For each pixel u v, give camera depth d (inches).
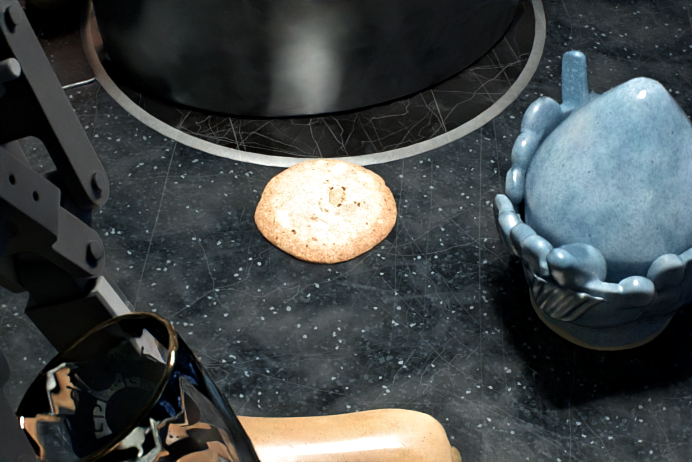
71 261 14.30
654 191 25.48
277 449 24.14
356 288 29.28
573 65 28.13
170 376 13.65
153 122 32.38
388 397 27.45
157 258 29.71
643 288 25.64
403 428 24.66
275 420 24.73
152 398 13.47
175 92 32.35
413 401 27.40
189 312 28.76
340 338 28.40
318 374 27.79
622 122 25.38
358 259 29.81
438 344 28.35
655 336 28.41
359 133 32.29
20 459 12.83
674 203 25.63
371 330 28.55
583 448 26.72
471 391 27.58
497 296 29.22
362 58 31.47
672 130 25.42
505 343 28.40
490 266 29.76
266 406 27.24
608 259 25.97
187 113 32.62
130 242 29.99
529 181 27.04
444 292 29.26
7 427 12.83
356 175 31.01
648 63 34.29
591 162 25.71
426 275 29.56
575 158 25.95
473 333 28.55
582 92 28.14
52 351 28.00
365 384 27.65
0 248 13.43
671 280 25.86
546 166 26.56
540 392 27.59
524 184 27.59
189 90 32.14
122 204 30.72
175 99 32.54
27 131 14.56
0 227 13.45
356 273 29.55
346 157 31.74
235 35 30.53
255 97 31.94
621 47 34.66
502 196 27.51
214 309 28.83
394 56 31.79
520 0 35.71
